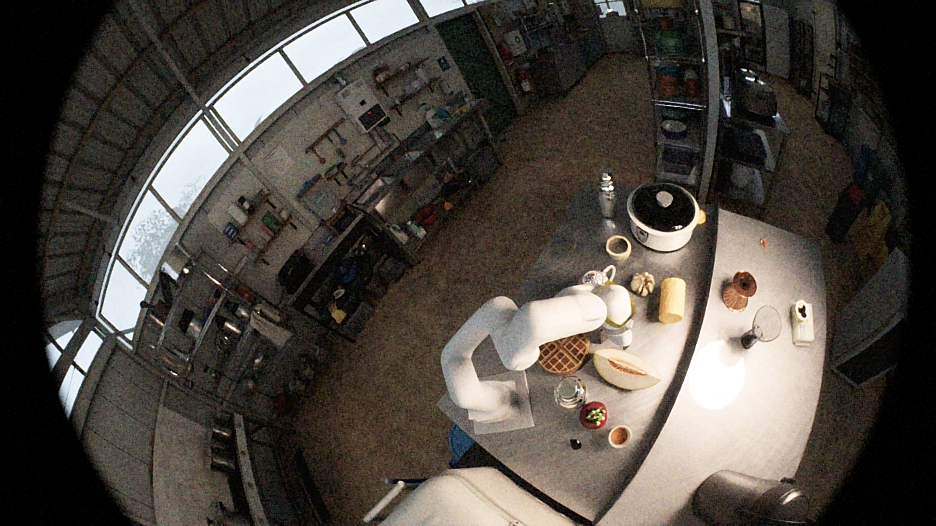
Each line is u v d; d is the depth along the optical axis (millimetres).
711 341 512
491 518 324
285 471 1623
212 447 868
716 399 405
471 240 2664
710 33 646
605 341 704
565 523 373
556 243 1035
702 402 428
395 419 1719
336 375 2286
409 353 2098
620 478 418
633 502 349
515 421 659
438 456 1400
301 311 1983
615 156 2485
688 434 397
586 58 4435
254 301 1868
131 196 702
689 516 223
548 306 415
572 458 522
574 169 2650
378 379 2047
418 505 361
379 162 2651
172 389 1066
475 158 3134
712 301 575
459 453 1061
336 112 2119
